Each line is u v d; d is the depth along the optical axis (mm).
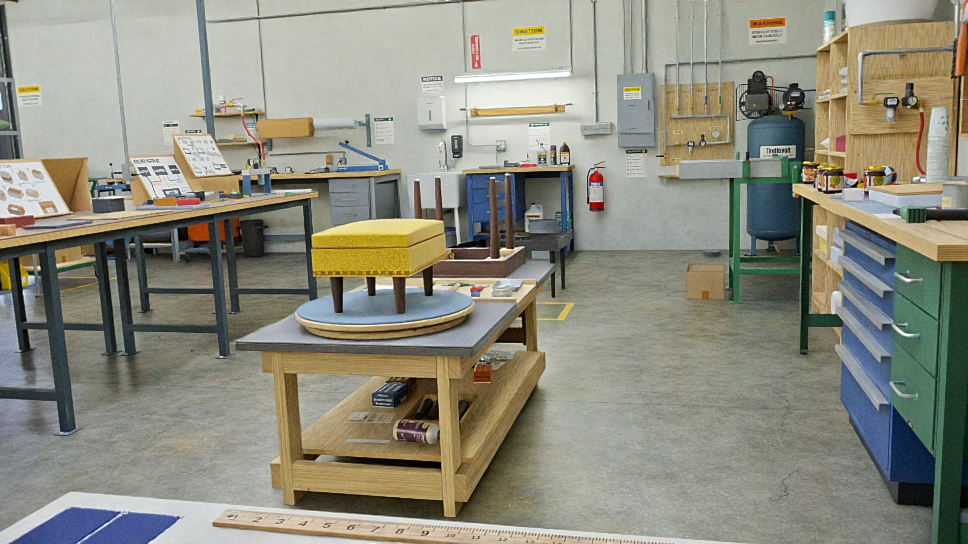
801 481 2655
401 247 2480
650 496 2591
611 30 8092
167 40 9249
